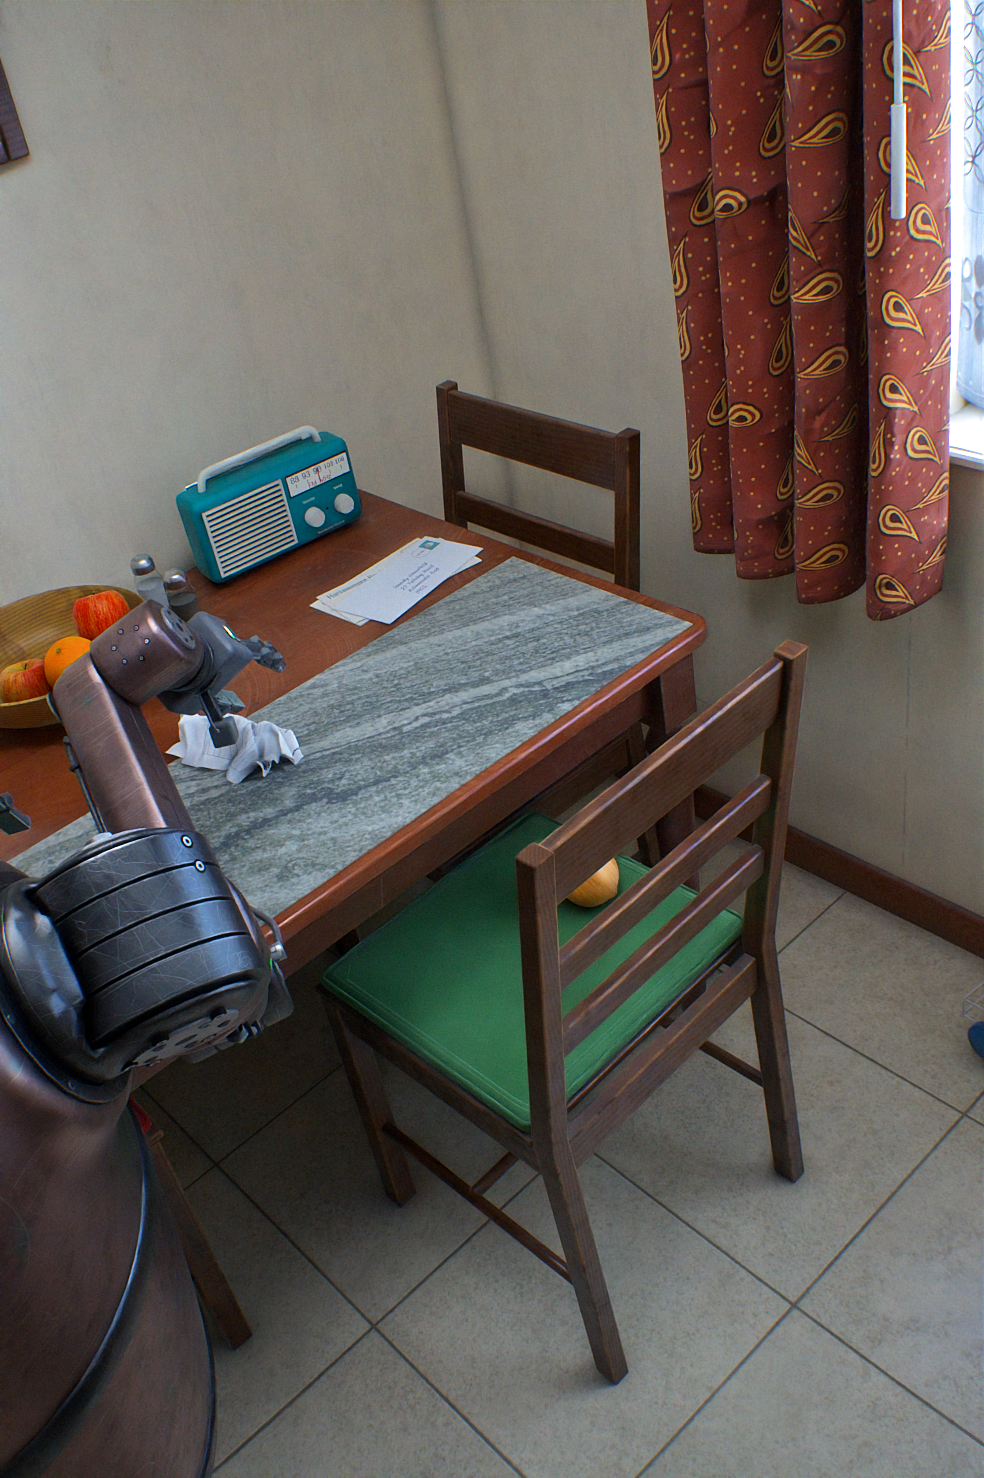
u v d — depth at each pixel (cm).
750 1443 164.7
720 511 190.1
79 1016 67.2
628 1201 194.4
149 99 180.4
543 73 195.2
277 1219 201.6
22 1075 64.2
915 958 221.8
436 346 228.3
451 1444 170.6
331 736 165.2
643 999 162.5
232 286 198.8
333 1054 225.5
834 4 137.5
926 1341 171.2
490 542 199.1
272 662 151.0
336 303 212.0
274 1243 198.4
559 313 218.3
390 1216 198.8
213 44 183.6
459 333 230.7
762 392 170.5
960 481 178.0
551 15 188.5
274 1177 207.8
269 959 81.2
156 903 68.7
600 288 208.7
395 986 170.2
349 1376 180.1
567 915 175.7
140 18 175.5
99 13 171.6
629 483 189.0
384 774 157.2
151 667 124.5
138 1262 73.3
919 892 223.3
